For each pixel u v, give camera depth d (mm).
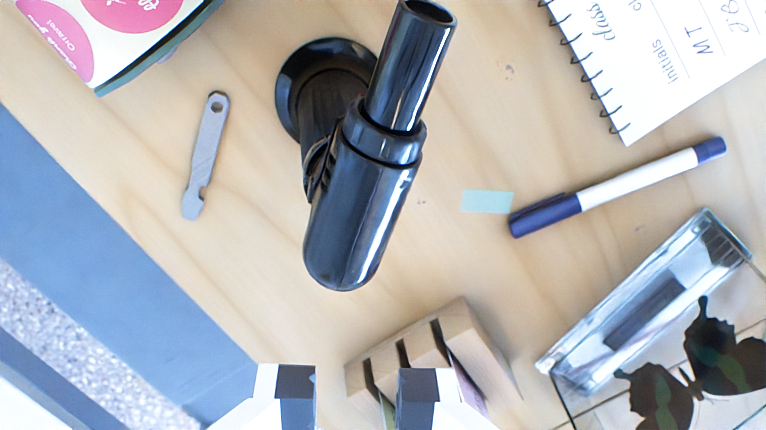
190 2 278
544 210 465
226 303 493
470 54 407
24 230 1052
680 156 451
